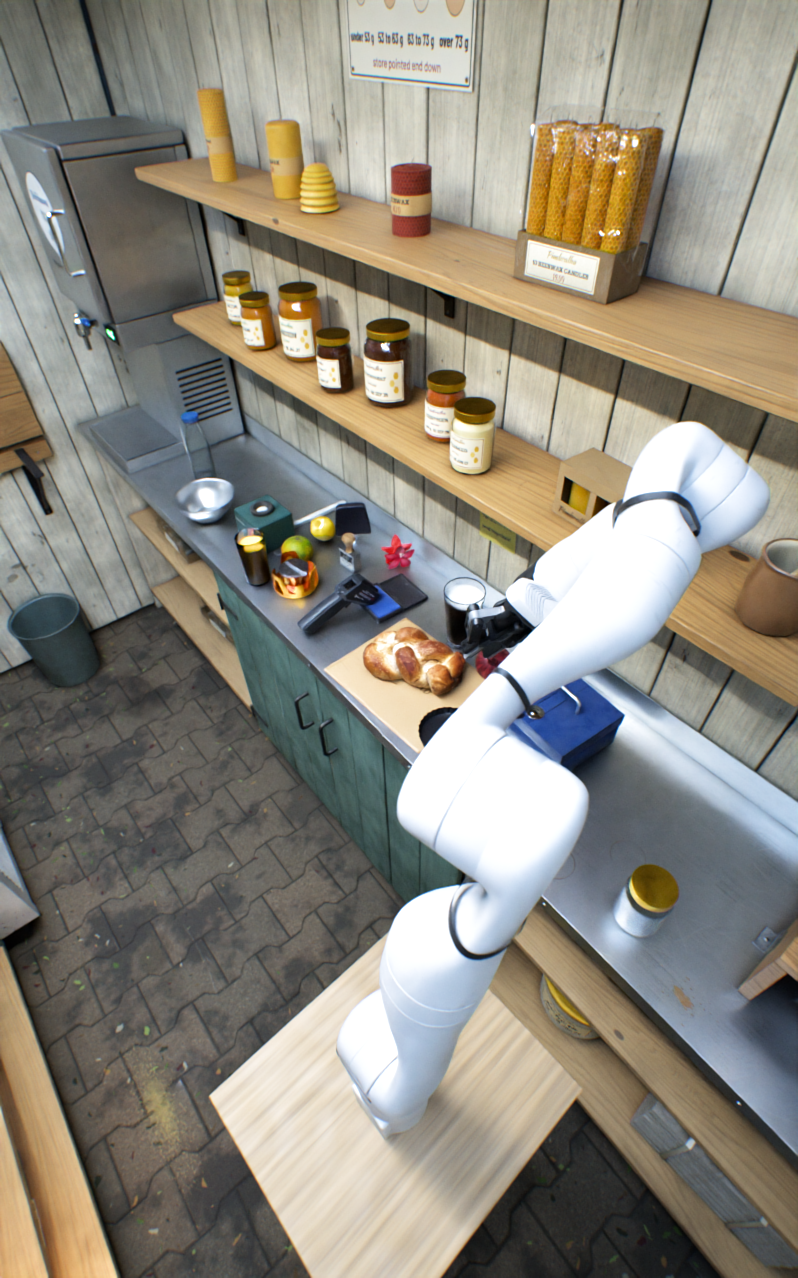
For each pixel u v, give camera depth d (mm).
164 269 1710
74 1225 1352
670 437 494
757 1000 929
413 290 1218
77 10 1666
